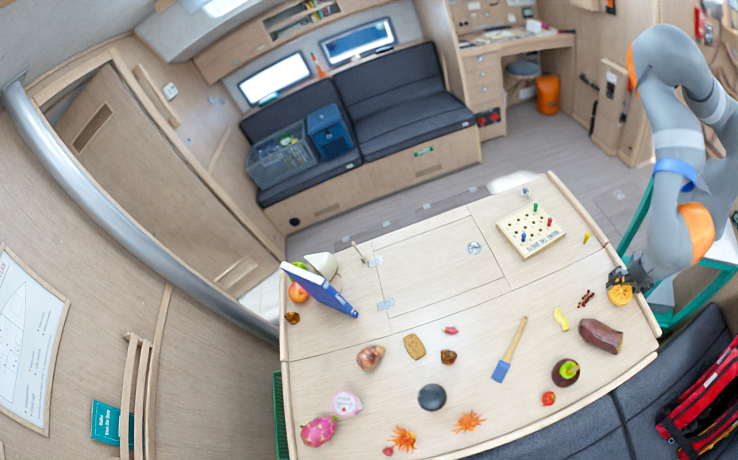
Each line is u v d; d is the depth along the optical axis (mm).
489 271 787
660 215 340
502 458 651
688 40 172
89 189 561
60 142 481
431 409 529
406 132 1823
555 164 1823
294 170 1935
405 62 1873
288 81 2033
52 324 379
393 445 587
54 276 433
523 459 622
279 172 2046
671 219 314
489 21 1749
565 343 588
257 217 1928
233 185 1725
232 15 1117
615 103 1353
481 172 2014
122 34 747
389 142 1825
